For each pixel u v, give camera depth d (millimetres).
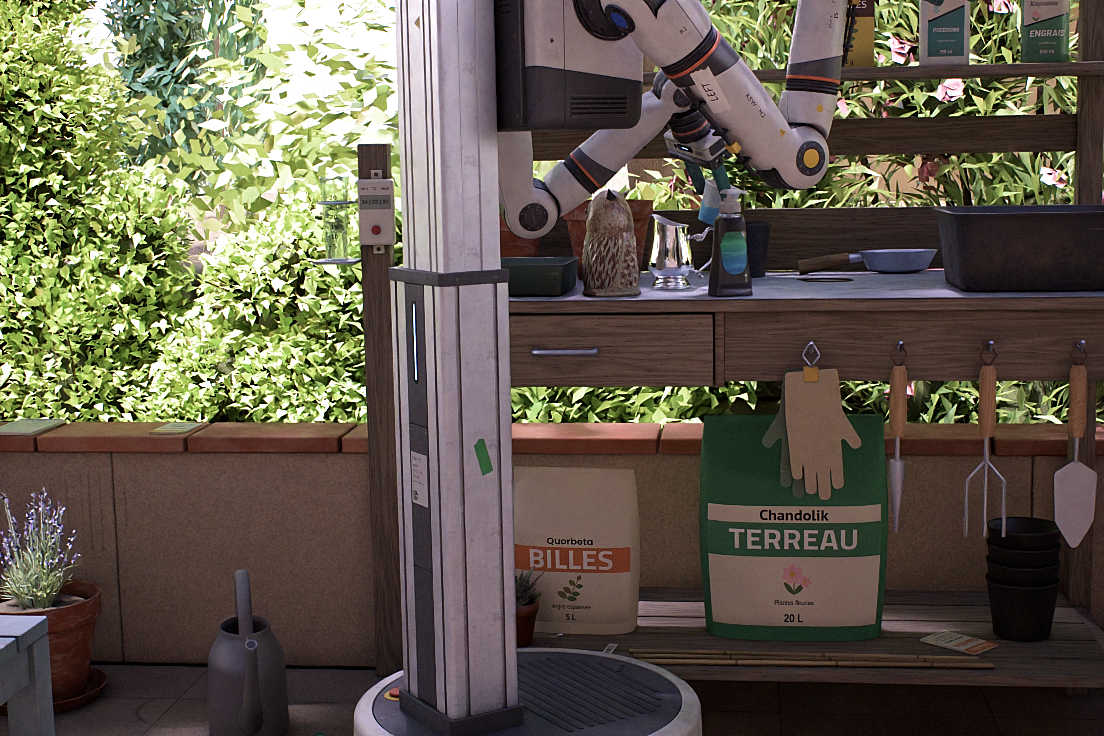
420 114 2235
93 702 3232
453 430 2234
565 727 2323
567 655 2650
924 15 2946
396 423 2354
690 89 2185
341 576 3393
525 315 2673
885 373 2632
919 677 2709
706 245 3146
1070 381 2562
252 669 2785
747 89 2193
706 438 2935
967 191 3796
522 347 2679
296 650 3429
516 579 2918
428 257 2253
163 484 3411
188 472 3400
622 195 2711
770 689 3229
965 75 2897
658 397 3928
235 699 2964
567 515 2951
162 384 3833
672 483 3283
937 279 2884
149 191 4079
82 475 3429
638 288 2715
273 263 3766
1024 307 2569
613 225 2677
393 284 2321
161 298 4064
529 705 2416
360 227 3201
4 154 3926
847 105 3782
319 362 3898
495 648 2309
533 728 2326
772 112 2217
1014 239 2608
